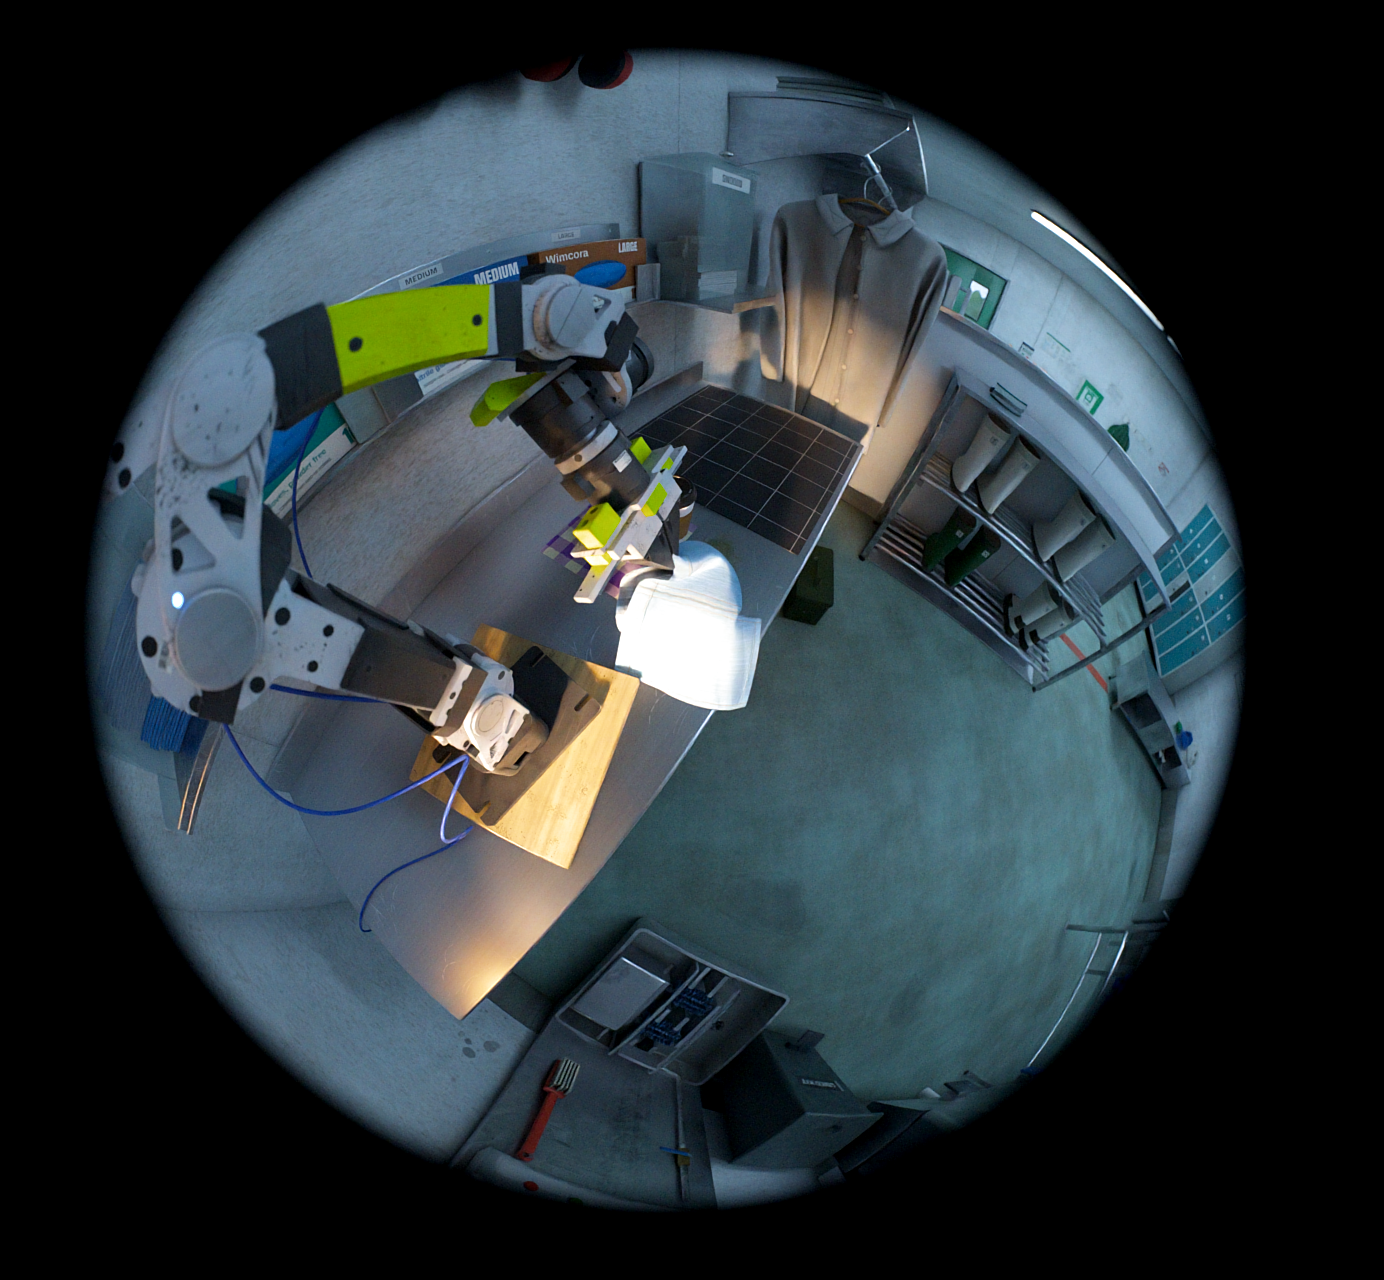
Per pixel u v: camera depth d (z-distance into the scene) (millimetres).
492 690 267
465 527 518
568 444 235
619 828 373
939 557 1331
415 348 90
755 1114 284
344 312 52
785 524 578
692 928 937
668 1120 289
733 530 571
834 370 799
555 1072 368
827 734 1249
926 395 1055
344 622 125
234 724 232
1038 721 1196
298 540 184
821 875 1006
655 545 318
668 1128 252
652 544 312
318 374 59
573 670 445
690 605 395
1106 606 1579
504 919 311
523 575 531
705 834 1098
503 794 363
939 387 982
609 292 159
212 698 57
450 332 99
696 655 427
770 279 631
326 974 262
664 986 725
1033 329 1527
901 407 1187
